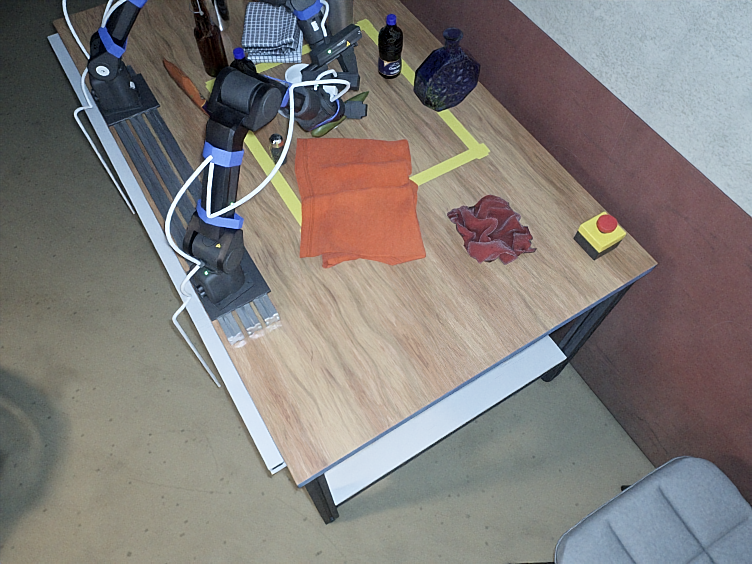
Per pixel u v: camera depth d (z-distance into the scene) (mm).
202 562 1618
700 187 1136
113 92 1361
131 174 1358
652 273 1367
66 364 1896
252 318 1143
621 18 1116
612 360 1682
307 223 1287
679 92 1079
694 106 1065
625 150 1262
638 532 1227
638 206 1306
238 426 1801
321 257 1248
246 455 1759
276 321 1172
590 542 1213
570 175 1361
